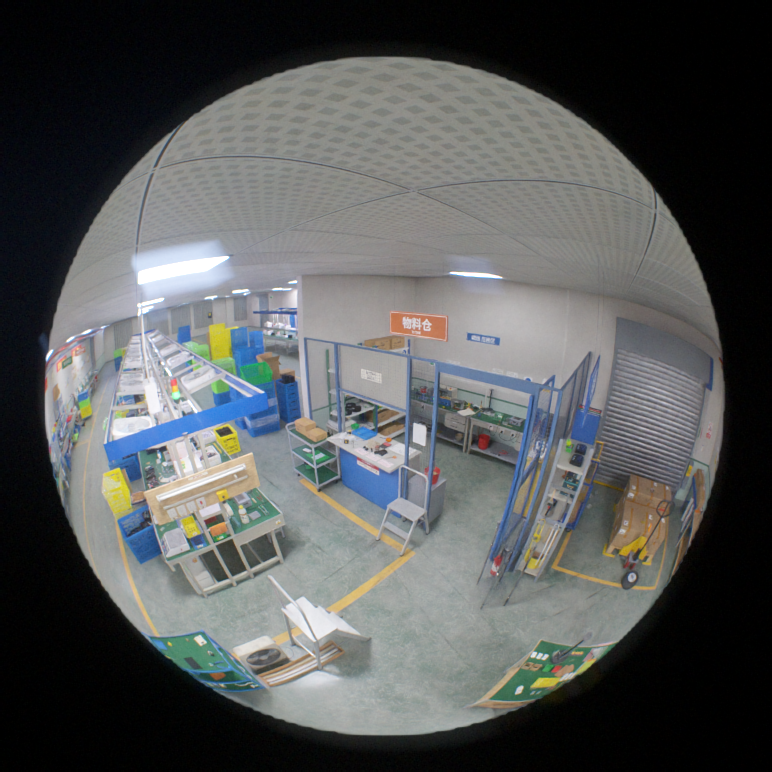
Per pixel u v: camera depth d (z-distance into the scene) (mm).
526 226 820
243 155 307
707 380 2013
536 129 205
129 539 2255
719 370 1598
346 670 1772
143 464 3452
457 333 5769
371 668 1815
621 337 3370
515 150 303
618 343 3433
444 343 6035
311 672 1689
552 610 2184
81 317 1554
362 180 532
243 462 2508
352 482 4534
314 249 1619
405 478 3752
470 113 216
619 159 135
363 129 292
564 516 2498
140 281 1303
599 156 184
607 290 2582
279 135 273
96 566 1436
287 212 746
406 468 3695
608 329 3719
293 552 3296
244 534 2634
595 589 2222
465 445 5590
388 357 3479
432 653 1975
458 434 5858
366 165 445
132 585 1849
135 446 1705
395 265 3041
